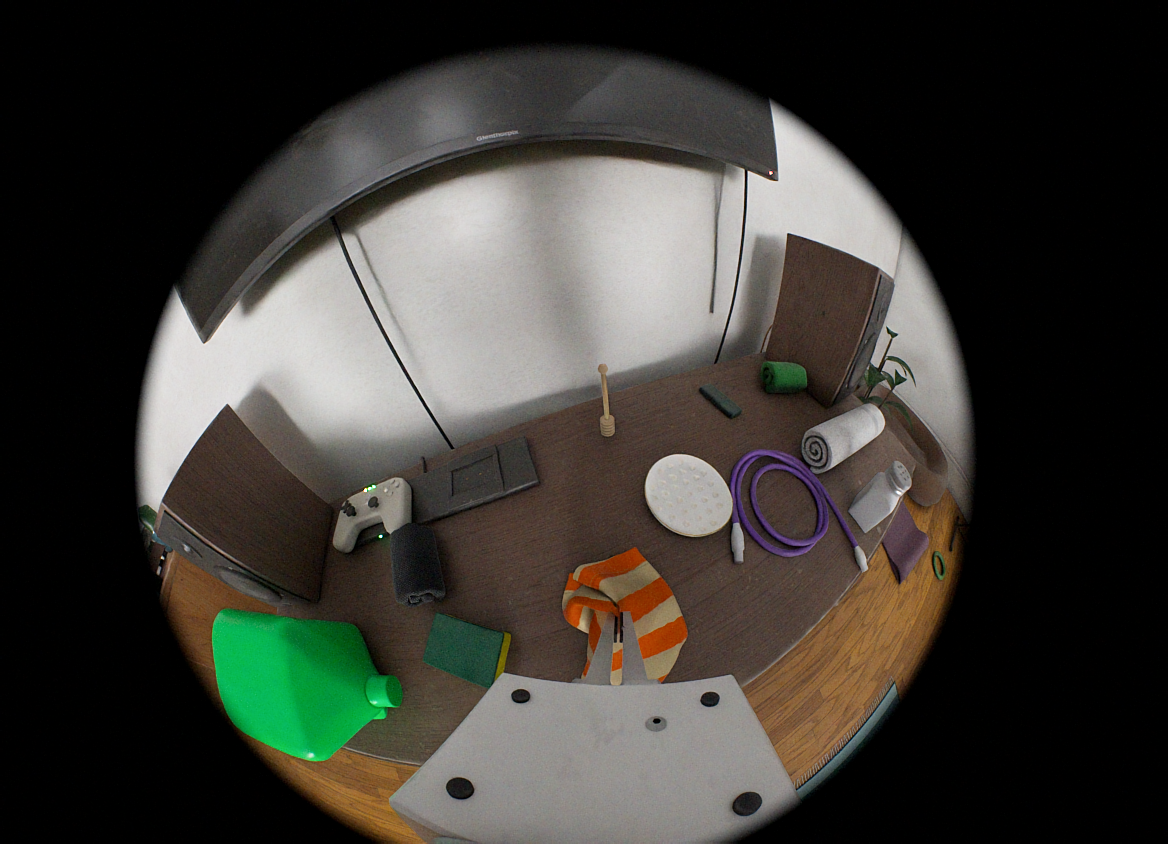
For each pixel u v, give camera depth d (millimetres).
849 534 172
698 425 340
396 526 278
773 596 178
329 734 74
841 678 258
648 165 200
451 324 331
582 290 349
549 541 276
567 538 274
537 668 191
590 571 191
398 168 105
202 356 130
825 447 211
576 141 166
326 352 277
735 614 182
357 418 377
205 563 107
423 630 225
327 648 134
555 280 328
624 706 53
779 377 317
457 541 295
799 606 160
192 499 88
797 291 260
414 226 210
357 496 322
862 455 229
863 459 224
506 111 86
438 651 190
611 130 115
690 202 250
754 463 280
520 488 318
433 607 243
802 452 255
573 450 354
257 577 163
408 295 277
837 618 390
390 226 197
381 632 225
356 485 479
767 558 205
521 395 463
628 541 258
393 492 311
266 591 186
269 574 182
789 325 316
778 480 256
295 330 227
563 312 370
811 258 195
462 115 79
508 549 278
